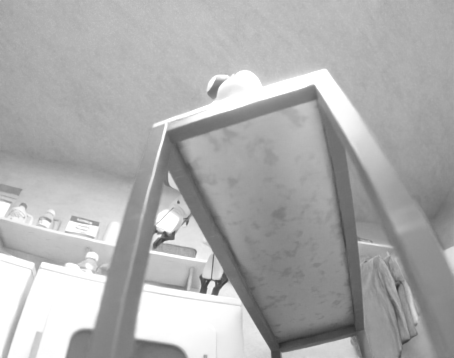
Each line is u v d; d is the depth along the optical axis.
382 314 1.764
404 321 1.548
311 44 2.116
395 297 1.682
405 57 2.145
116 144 2.539
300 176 0.823
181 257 1.902
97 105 2.343
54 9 1.906
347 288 1.106
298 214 0.896
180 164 0.754
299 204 0.875
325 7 1.967
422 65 2.173
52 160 2.608
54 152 2.564
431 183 2.816
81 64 2.154
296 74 2.242
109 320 0.366
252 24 2.041
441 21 1.961
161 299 1.058
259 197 0.859
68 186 2.449
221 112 0.683
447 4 1.880
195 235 2.421
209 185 0.834
